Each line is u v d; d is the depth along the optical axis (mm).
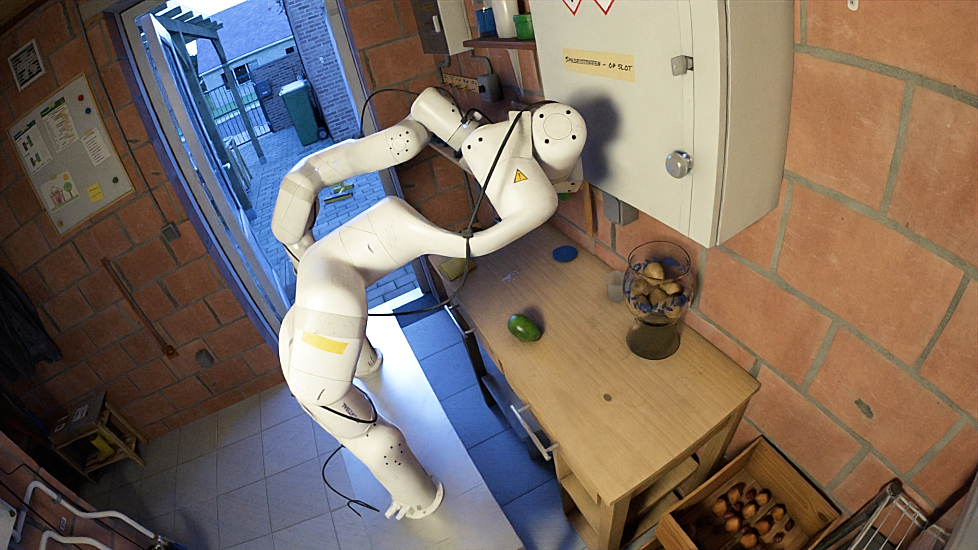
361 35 1593
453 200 2177
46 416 1518
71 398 1583
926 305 360
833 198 472
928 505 365
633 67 510
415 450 999
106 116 1222
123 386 1739
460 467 938
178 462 1799
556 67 674
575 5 549
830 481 599
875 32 306
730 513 747
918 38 257
